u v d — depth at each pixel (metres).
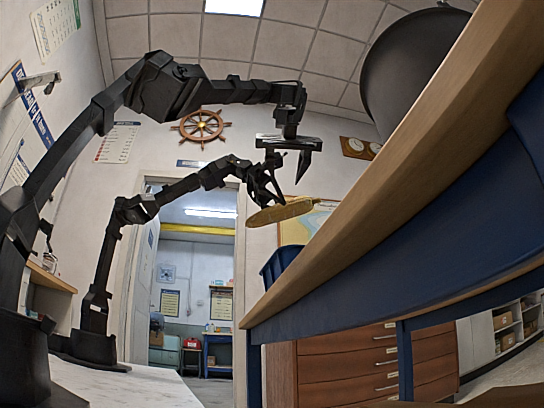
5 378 0.087
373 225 0.148
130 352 1.849
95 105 0.248
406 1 1.887
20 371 0.103
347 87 3.032
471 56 0.059
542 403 0.150
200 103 0.392
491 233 0.083
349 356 1.307
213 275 5.739
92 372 0.372
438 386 1.282
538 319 2.250
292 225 2.473
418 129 0.092
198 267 5.744
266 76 2.902
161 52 0.303
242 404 1.694
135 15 1.970
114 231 0.642
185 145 2.660
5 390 0.082
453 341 1.450
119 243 2.064
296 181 0.659
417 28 0.252
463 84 0.066
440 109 0.079
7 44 0.797
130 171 2.392
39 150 1.557
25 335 0.122
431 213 0.122
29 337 0.126
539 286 0.354
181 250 5.827
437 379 1.308
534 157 0.055
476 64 0.058
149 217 0.736
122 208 0.642
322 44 2.506
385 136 0.337
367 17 2.149
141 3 1.854
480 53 0.055
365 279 0.181
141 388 0.346
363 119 3.437
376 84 0.328
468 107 0.069
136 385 0.362
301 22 2.267
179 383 0.474
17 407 0.082
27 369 0.110
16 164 1.269
